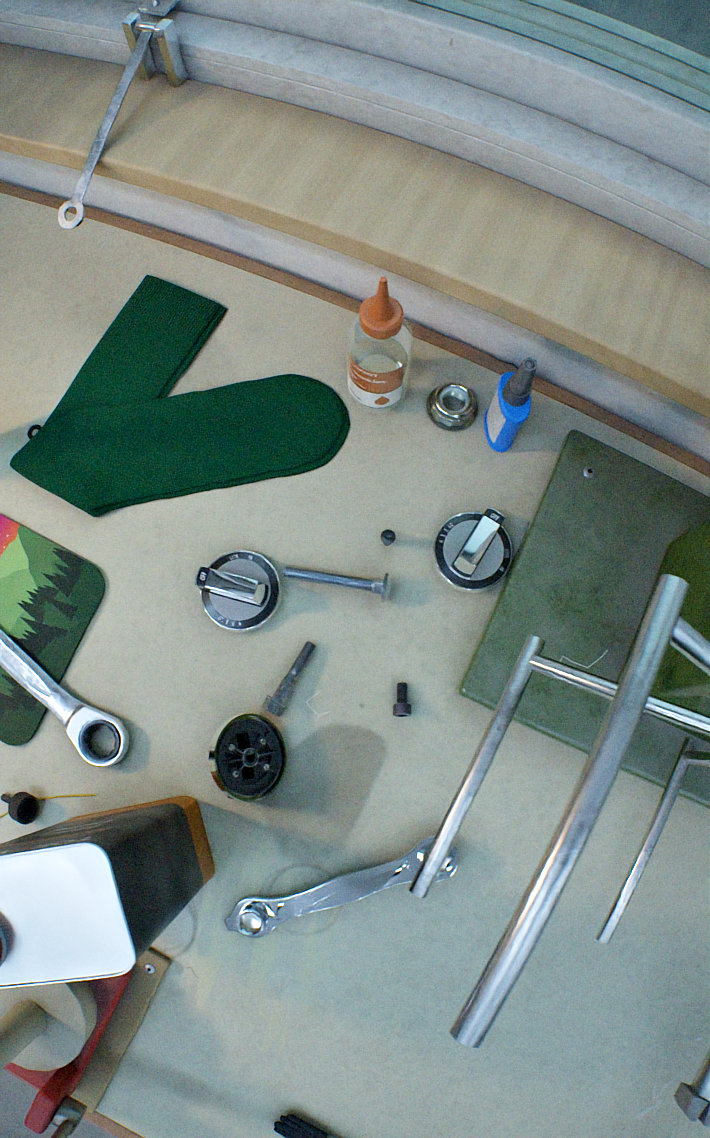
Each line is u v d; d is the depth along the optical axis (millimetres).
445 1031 439
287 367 547
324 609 506
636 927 452
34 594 509
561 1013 439
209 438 529
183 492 525
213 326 553
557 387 540
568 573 486
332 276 555
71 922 285
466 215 436
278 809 477
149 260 573
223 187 445
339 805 477
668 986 440
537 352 522
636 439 531
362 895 452
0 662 492
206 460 526
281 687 483
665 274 426
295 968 452
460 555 481
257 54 432
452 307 520
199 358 550
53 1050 385
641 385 492
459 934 455
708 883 456
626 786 474
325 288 562
